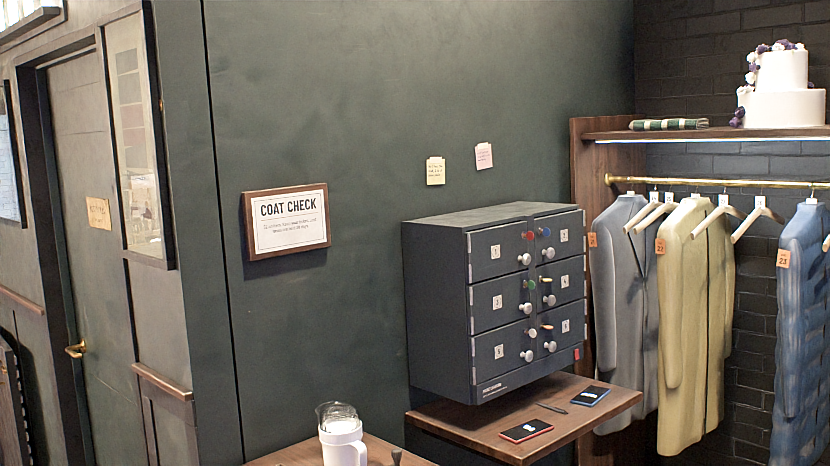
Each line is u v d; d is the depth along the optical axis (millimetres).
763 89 2266
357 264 2019
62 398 2672
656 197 2595
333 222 1952
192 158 1665
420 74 2121
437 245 2010
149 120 1626
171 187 1638
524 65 2435
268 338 1843
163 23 1592
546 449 1910
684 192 2815
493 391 2041
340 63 1925
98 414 2627
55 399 2717
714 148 2698
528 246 2094
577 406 2153
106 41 1791
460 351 2001
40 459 3119
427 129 2157
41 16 2031
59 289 2636
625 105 2875
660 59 2809
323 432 1680
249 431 1826
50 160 2568
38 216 2567
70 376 2686
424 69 2130
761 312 2651
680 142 2798
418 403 2224
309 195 1869
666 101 2816
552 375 2425
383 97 2034
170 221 1664
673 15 2742
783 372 2102
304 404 1935
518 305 2085
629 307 2650
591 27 2679
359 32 1959
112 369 2431
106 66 1801
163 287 1758
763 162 2569
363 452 1663
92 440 2752
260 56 1762
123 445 2457
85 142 2309
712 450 2875
